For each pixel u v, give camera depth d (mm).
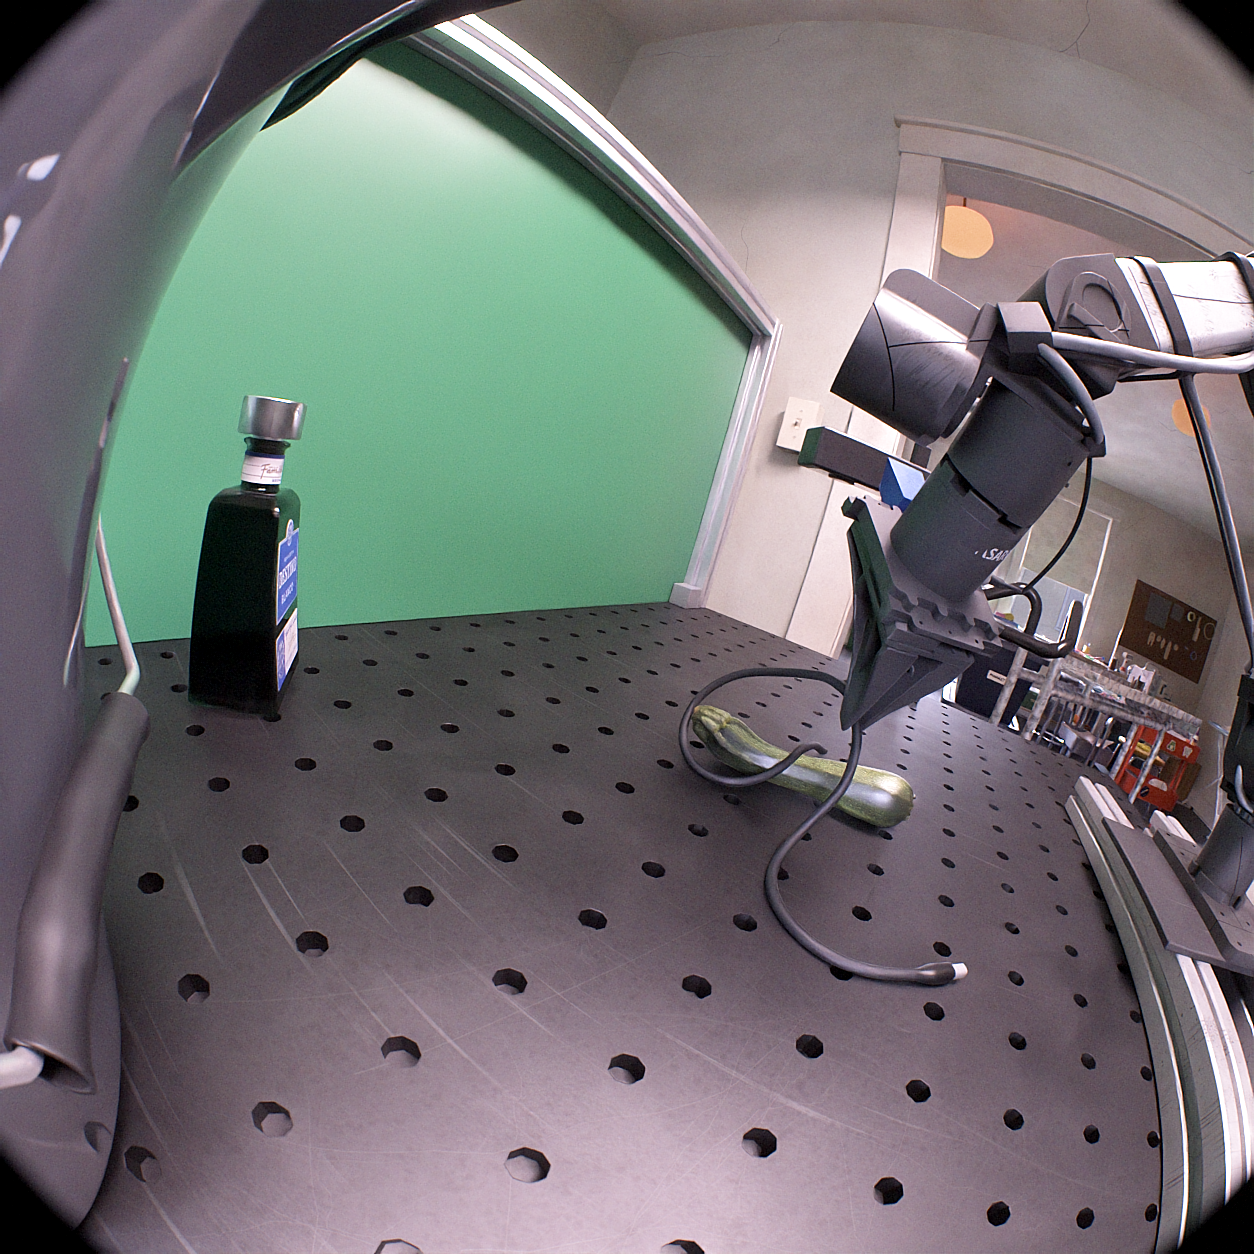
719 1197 82
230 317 237
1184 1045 79
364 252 294
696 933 202
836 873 265
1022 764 536
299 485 338
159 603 267
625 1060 136
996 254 1745
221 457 276
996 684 2332
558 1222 69
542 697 401
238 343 251
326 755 244
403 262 324
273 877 156
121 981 77
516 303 432
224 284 221
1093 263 130
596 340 539
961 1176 76
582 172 408
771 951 197
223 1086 69
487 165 329
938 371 171
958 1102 112
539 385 501
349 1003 121
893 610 222
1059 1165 63
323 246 265
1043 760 575
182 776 179
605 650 557
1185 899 175
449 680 381
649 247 537
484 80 260
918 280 173
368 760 254
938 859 295
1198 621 3306
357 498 386
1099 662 3640
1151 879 203
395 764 260
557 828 252
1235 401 1310
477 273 383
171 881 126
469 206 341
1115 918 222
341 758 247
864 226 902
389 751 269
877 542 246
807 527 1070
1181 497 2956
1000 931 221
